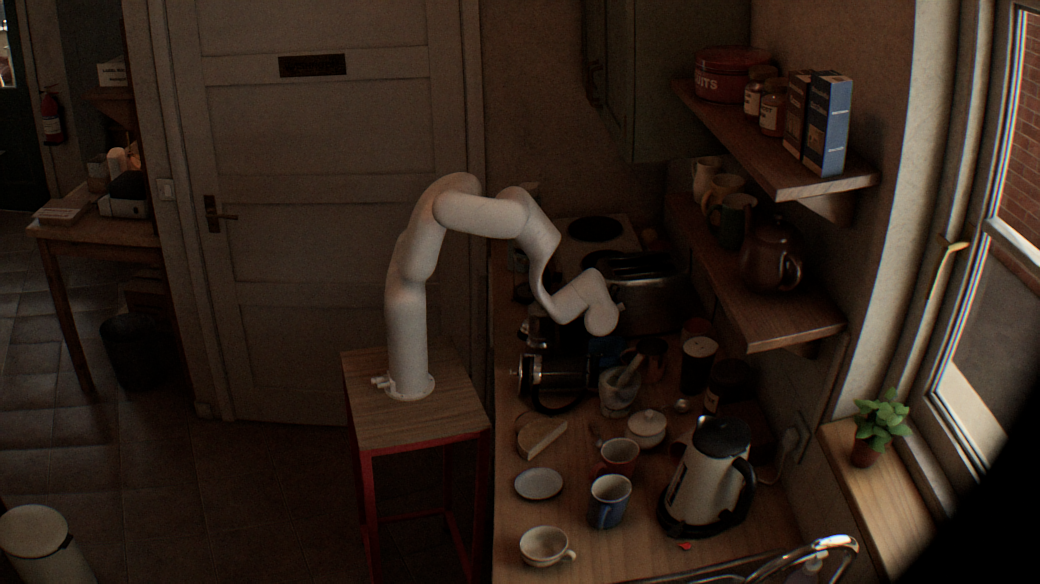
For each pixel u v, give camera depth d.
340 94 2.411
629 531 1.019
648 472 1.172
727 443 0.956
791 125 1.006
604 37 1.814
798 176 0.917
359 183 2.442
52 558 1.561
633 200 2.288
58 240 2.783
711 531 0.934
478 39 2.271
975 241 0.700
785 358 1.132
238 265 2.599
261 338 2.648
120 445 2.552
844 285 0.943
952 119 0.761
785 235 1.041
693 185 1.482
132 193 2.814
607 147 2.273
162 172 2.562
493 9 2.260
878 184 0.865
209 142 2.509
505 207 1.400
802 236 1.051
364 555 1.920
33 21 4.791
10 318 3.572
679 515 0.979
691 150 1.546
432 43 2.314
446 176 1.579
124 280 4.050
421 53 2.326
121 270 4.180
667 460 1.191
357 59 2.365
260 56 2.419
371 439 1.460
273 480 2.347
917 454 0.672
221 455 2.505
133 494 2.250
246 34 2.428
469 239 2.458
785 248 1.027
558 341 1.732
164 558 1.911
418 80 2.358
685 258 1.963
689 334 1.524
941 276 0.757
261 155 2.499
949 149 0.765
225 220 2.569
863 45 0.932
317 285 2.544
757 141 1.082
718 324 1.591
